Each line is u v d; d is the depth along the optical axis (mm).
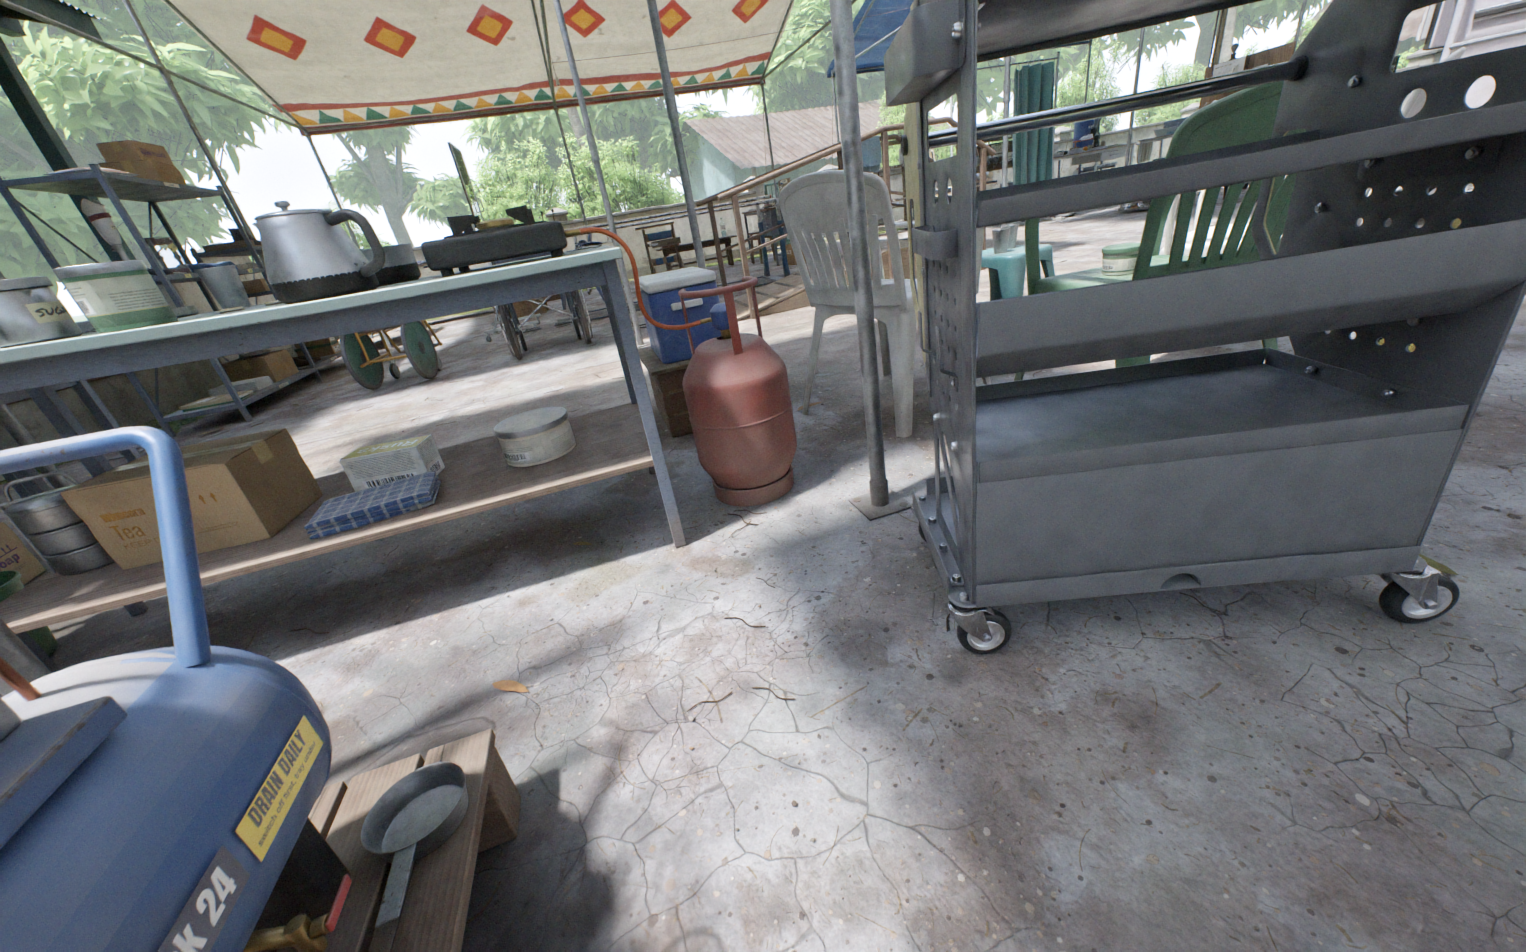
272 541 1301
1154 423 938
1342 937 600
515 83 7423
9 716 409
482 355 4909
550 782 908
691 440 2218
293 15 5668
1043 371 2308
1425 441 796
